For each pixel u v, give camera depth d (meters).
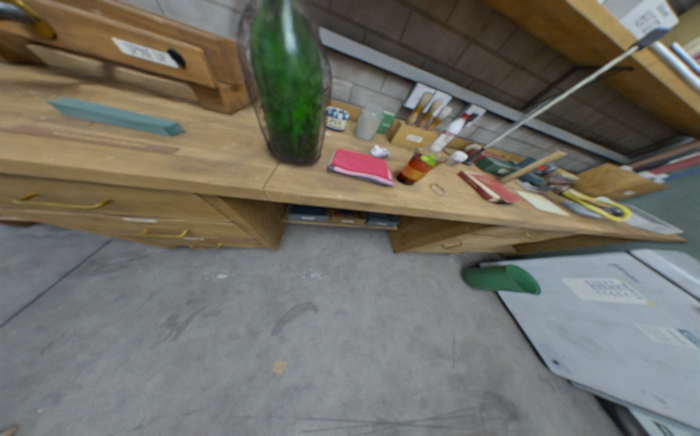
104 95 0.310
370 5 0.397
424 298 1.012
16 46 0.299
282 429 0.534
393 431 0.595
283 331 0.713
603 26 0.337
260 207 0.565
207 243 0.716
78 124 0.236
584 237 1.087
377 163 0.401
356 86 0.566
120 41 0.254
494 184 0.509
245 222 0.465
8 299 0.571
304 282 0.885
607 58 0.426
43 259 0.669
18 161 0.177
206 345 0.621
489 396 0.747
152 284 0.706
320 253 1.039
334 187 0.299
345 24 0.426
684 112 0.560
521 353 0.931
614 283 0.732
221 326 0.670
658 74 0.422
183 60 0.276
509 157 0.908
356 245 1.165
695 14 0.383
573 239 1.132
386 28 0.435
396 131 0.554
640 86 0.501
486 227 0.587
